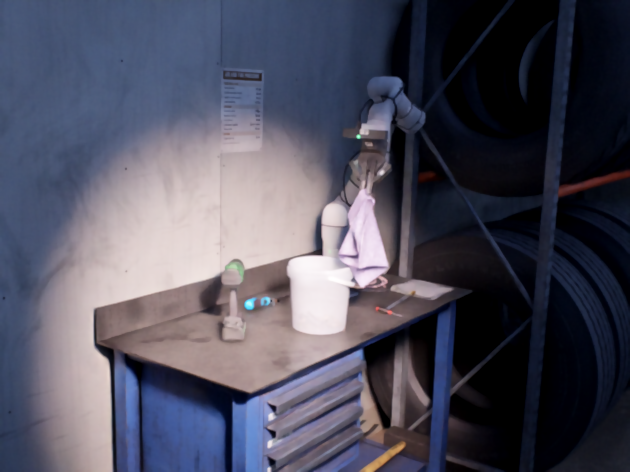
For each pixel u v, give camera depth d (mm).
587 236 3630
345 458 2388
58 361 2138
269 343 2227
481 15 3240
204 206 2525
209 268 2586
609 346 2917
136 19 2192
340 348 2202
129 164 2245
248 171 2679
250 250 2748
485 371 4056
